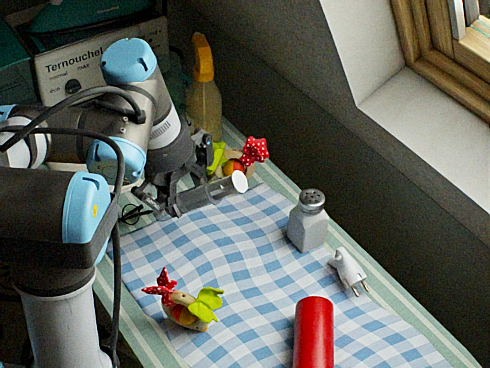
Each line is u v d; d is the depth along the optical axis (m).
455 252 1.030
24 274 0.485
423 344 0.883
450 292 1.078
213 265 0.987
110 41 1.239
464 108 0.952
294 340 0.851
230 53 1.425
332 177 1.267
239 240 1.027
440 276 1.087
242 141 1.209
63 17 1.208
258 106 1.410
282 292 0.952
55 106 0.554
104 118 0.674
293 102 1.284
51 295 0.494
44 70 1.188
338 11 0.866
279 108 1.338
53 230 0.463
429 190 1.018
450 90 0.959
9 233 0.466
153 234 1.030
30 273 0.483
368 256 1.011
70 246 0.466
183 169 0.889
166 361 0.858
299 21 0.970
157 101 0.731
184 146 0.821
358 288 0.959
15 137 0.552
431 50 0.976
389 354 0.872
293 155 1.363
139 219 1.055
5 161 0.563
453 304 1.082
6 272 2.084
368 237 1.237
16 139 0.552
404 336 0.894
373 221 1.203
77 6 1.210
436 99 0.978
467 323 1.065
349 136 1.168
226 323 0.908
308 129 1.276
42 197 0.467
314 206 0.952
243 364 0.858
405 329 0.903
